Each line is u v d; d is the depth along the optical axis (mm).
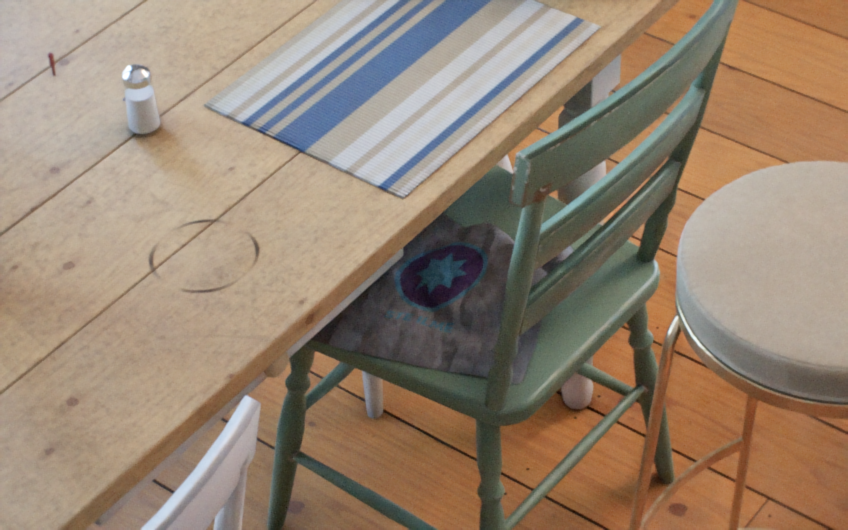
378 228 2220
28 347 2100
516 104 2378
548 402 3064
